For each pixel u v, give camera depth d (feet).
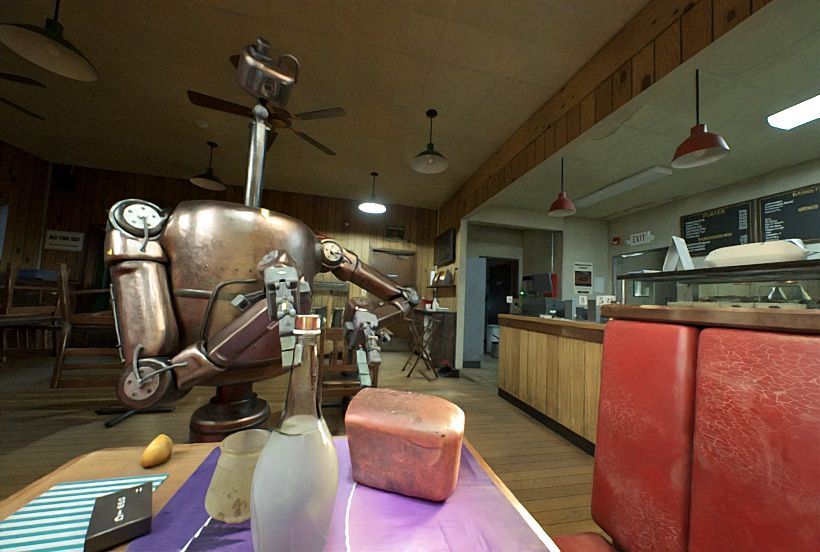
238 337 2.036
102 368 6.339
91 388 9.368
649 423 2.181
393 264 18.817
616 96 6.414
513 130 10.218
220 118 10.362
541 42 6.773
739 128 8.293
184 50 7.496
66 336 6.283
